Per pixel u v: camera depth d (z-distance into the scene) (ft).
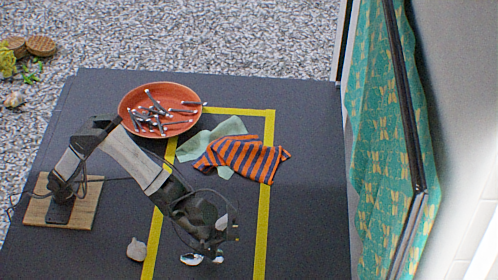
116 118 5.280
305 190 6.594
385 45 5.319
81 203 6.328
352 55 7.081
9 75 11.927
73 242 6.031
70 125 7.153
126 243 6.051
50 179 5.993
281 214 6.364
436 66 3.945
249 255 6.007
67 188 6.168
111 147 5.224
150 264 5.894
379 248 5.163
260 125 7.248
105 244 6.032
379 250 5.167
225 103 7.489
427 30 4.198
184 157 6.859
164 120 7.211
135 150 5.290
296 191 6.581
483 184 2.993
